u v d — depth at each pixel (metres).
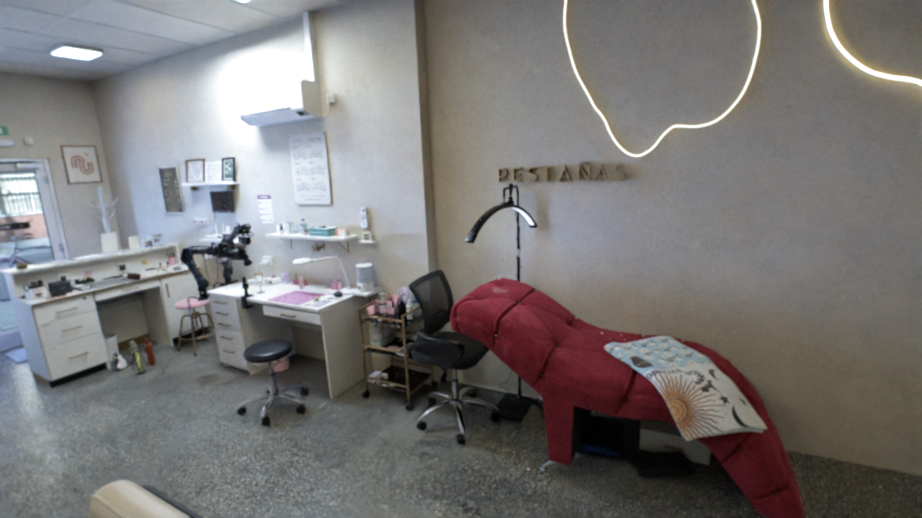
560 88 2.696
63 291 3.694
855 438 2.346
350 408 3.210
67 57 3.999
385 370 3.538
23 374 3.900
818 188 2.200
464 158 3.101
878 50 1.972
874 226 2.122
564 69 2.661
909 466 2.249
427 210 3.235
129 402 3.365
